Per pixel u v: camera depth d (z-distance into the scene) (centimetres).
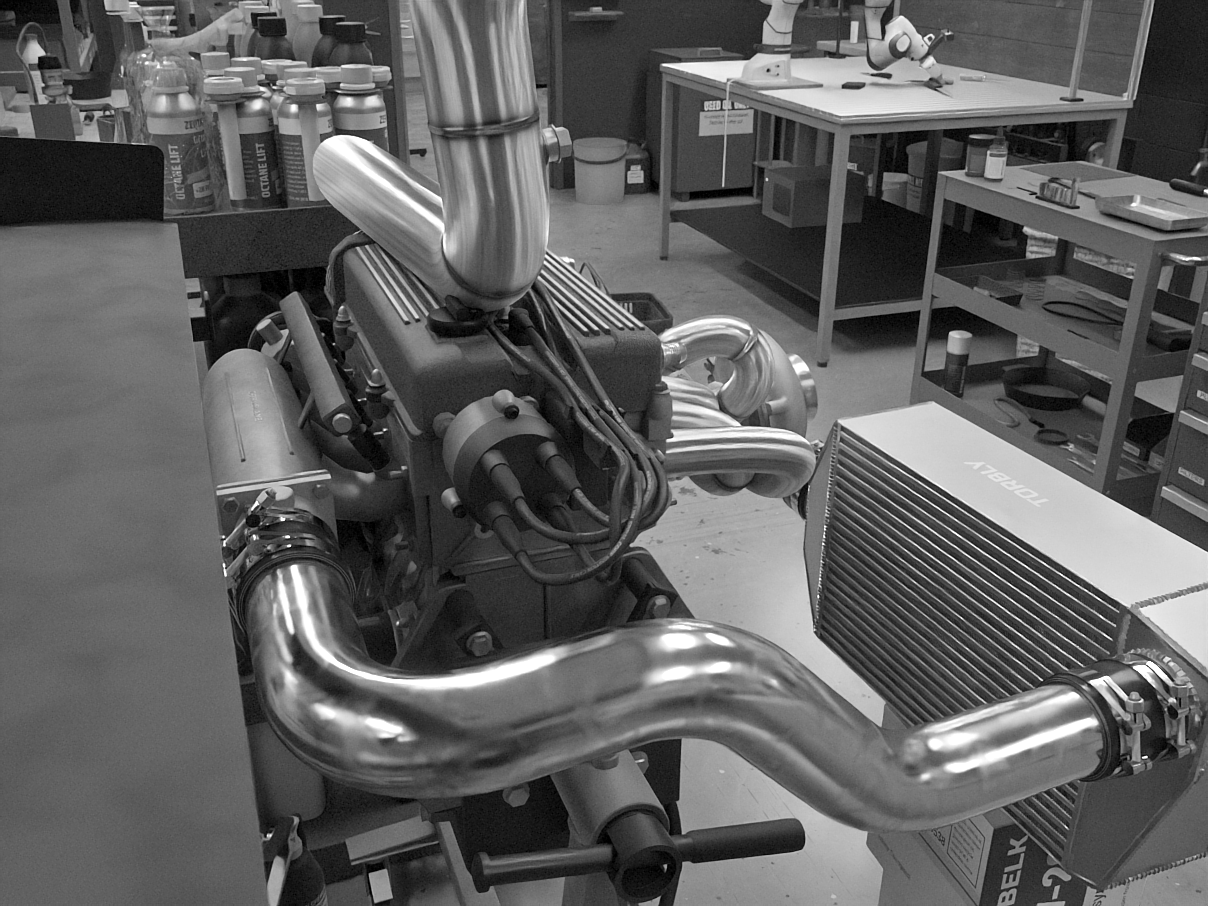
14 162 79.2
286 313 122.0
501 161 88.8
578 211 647.3
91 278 68.9
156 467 45.6
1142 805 99.4
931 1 522.3
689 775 219.4
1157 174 504.0
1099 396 341.3
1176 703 89.4
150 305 64.8
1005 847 116.9
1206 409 245.2
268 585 81.0
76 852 26.6
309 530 87.5
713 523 311.6
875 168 575.8
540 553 105.8
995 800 85.3
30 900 25.2
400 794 68.2
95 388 52.8
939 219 321.6
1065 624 104.3
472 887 174.2
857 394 397.4
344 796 203.6
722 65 513.7
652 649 69.5
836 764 76.4
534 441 88.4
